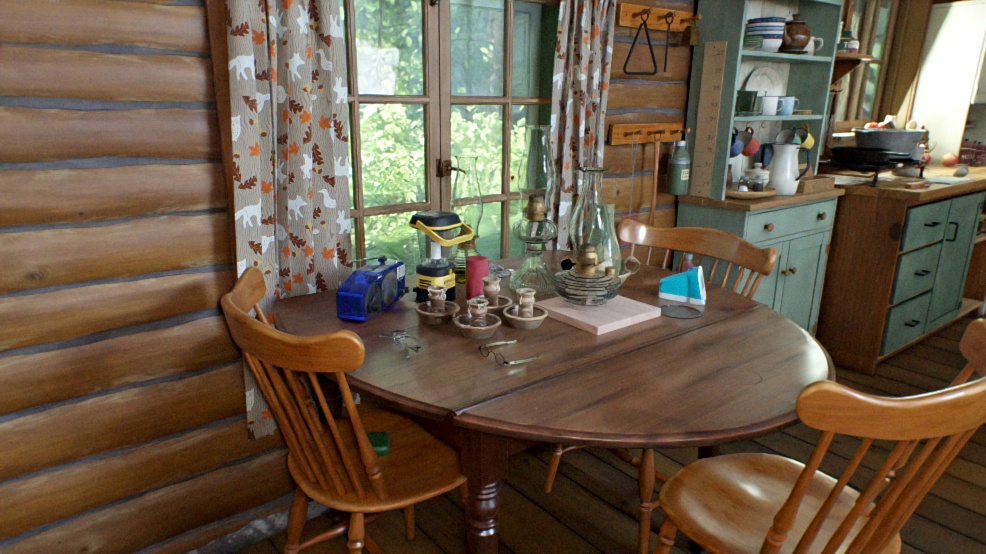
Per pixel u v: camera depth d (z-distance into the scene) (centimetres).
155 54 147.8
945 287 341.0
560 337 144.9
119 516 165.1
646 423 107.3
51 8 134.1
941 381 305.6
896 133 310.5
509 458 234.1
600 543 190.5
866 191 296.5
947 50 391.6
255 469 185.4
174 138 153.2
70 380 151.0
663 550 139.6
